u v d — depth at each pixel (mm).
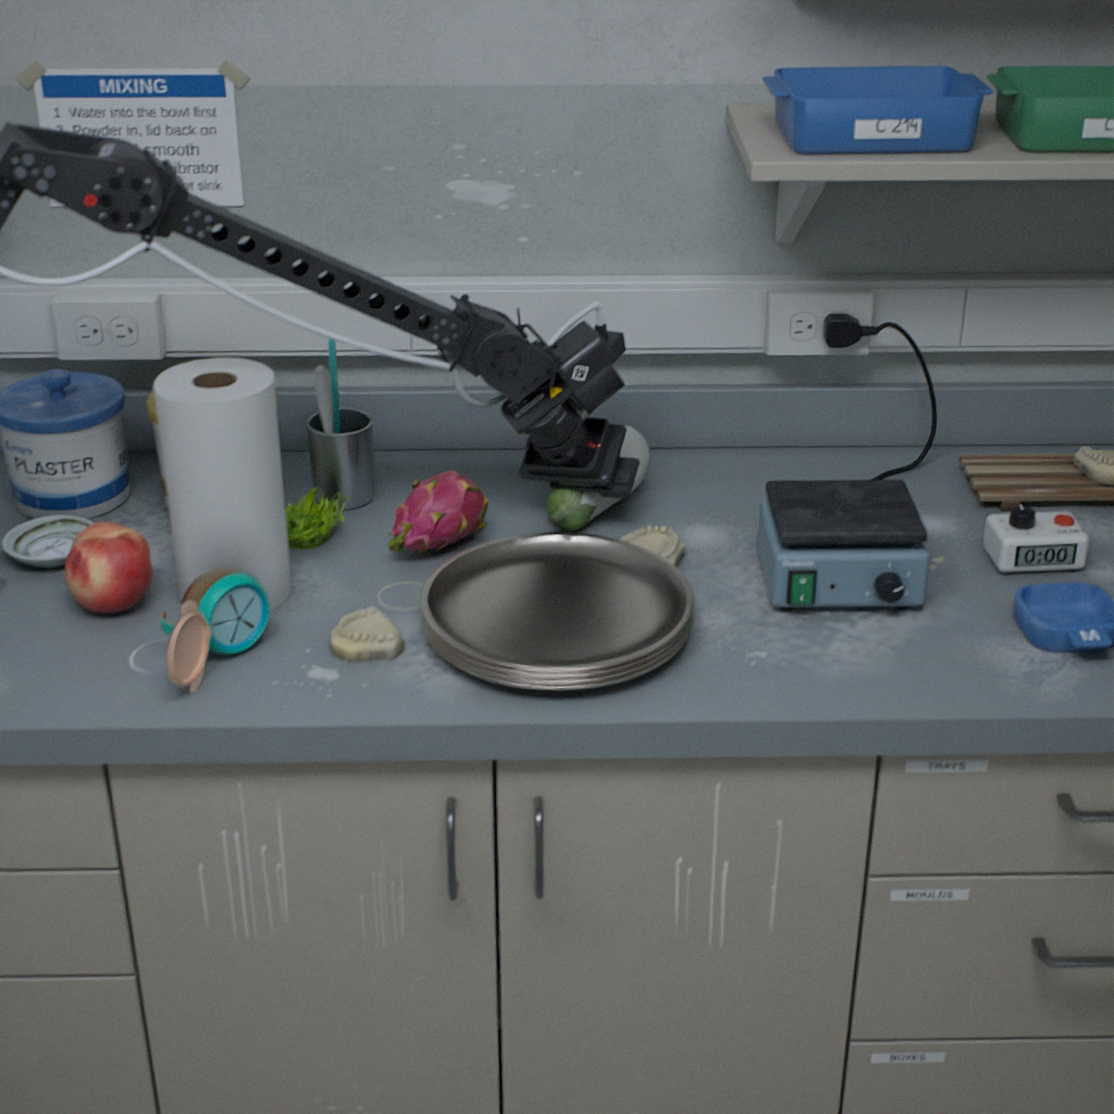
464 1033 1720
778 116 1745
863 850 1621
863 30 1823
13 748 1528
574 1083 1756
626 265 1941
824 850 1620
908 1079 1764
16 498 1871
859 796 1590
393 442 2017
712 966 1685
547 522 1865
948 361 2006
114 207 1479
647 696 1567
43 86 1828
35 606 1706
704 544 1822
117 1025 1704
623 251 1933
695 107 1858
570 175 1890
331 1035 1717
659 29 1817
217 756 1537
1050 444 2038
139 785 1566
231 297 1917
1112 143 1677
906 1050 1744
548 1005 1704
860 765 1574
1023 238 1936
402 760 1544
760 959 1682
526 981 1689
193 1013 1699
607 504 1858
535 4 1802
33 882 1617
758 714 1542
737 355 1996
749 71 1841
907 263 1947
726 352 1965
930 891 1646
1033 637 1635
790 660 1621
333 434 1842
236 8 1797
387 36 1815
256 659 1621
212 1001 1692
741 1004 1710
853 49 1832
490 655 1572
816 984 1699
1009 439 2034
